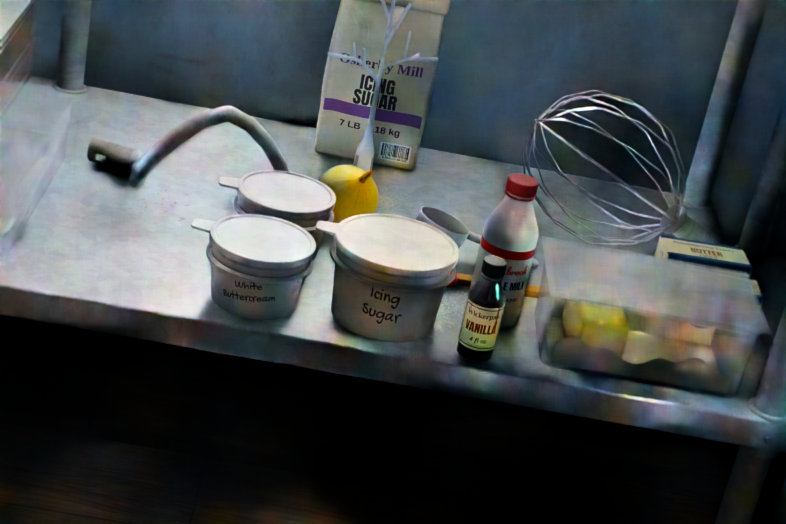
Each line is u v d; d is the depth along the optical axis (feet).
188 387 7.610
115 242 6.628
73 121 7.708
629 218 7.891
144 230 6.779
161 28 8.459
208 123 6.954
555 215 7.753
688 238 7.546
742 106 8.535
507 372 6.235
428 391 7.992
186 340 6.202
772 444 6.312
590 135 8.633
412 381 6.246
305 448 7.316
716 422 6.278
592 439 7.863
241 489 6.931
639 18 8.348
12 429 7.028
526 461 7.565
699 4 8.306
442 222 7.162
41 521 6.477
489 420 7.845
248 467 7.093
